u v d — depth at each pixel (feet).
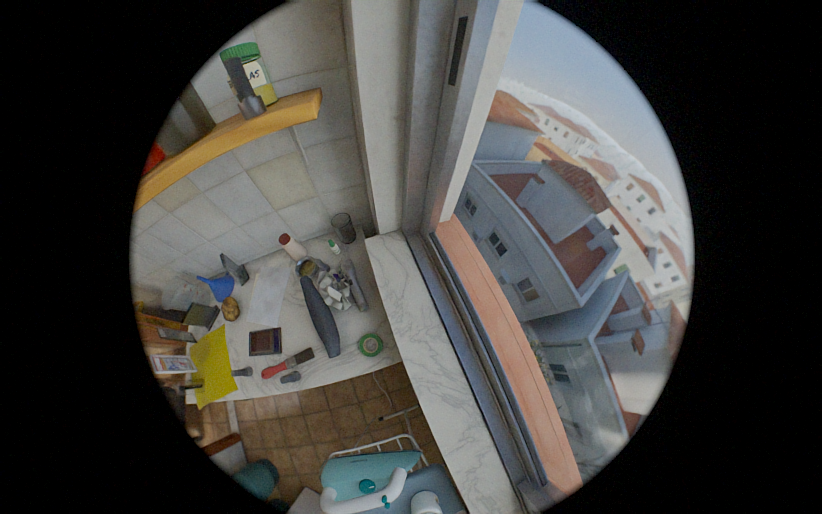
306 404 2.783
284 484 1.536
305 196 1.296
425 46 0.356
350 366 1.181
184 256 0.945
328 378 1.106
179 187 0.558
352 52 0.402
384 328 1.369
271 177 0.988
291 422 2.471
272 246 1.581
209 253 1.136
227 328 1.136
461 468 0.619
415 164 0.874
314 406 2.794
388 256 1.386
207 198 0.772
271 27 0.268
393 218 1.377
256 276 1.470
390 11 0.256
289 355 1.147
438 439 0.735
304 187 1.217
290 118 0.375
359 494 0.560
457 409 0.843
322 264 1.455
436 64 0.426
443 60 0.415
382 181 1.004
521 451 0.616
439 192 0.962
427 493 0.657
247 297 1.341
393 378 3.366
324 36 0.416
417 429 2.767
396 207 1.273
